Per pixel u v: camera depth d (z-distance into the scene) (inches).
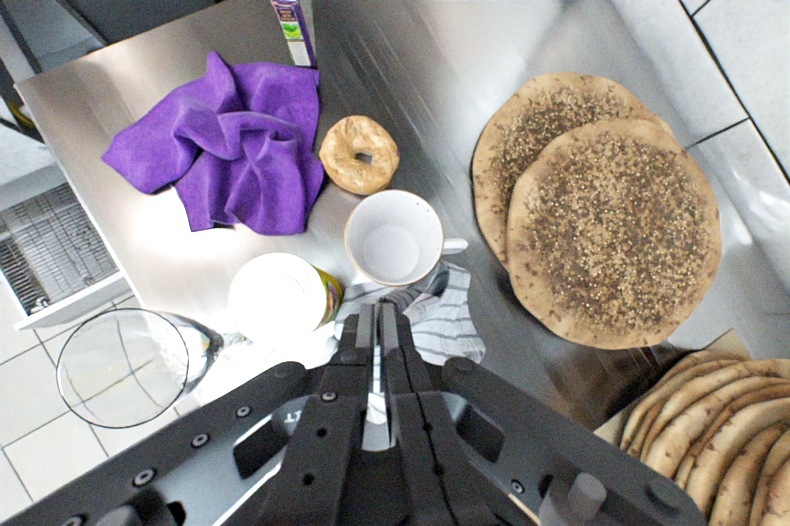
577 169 12.86
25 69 18.47
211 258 11.96
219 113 10.65
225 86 11.80
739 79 12.90
